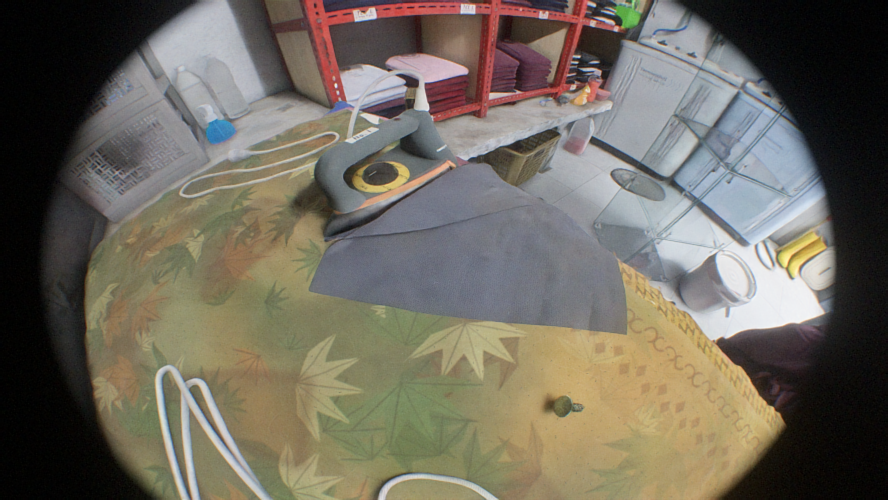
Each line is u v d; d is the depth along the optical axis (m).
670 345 0.234
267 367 0.229
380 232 0.290
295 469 0.175
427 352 0.242
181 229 0.332
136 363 0.214
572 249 0.298
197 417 0.179
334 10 0.401
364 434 0.196
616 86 1.183
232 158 0.404
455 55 0.832
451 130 0.960
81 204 0.347
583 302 0.260
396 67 0.802
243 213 0.341
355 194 0.278
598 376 0.221
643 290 0.277
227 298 0.269
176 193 0.388
